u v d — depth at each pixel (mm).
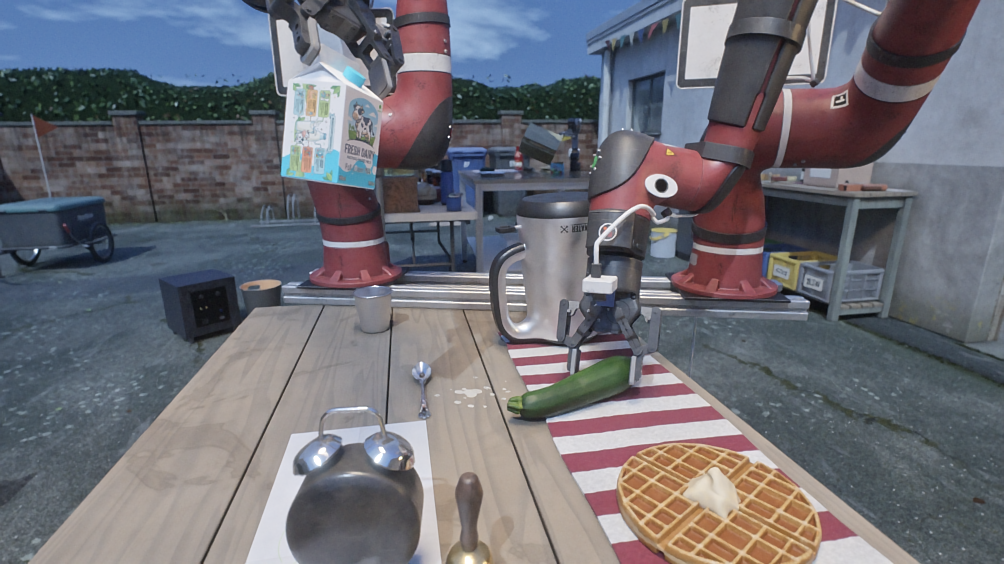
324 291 1109
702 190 693
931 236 2925
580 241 786
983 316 2747
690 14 943
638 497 475
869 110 769
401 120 943
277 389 731
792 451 1821
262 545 443
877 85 732
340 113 423
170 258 5100
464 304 1075
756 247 992
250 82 8168
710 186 691
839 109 806
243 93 7851
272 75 7953
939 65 682
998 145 2560
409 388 731
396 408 675
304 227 6976
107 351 2770
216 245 5755
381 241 1143
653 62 6014
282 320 1021
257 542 446
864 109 773
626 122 6852
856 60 3340
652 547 426
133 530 461
